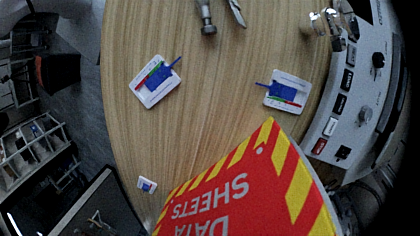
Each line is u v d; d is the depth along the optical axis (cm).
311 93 11.4
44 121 153.5
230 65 13.2
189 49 13.7
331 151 8.4
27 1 9.8
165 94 15.6
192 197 15.4
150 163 21.5
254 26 11.2
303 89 11.2
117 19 14.2
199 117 16.1
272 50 11.4
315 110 11.7
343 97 7.0
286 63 11.4
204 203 12.3
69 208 74.1
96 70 110.0
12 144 90.3
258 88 13.2
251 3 10.3
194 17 12.4
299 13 8.9
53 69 80.1
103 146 149.3
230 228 6.6
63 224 50.2
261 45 11.6
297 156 6.9
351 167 5.5
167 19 13.0
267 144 11.1
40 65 64.6
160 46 14.3
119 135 21.0
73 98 136.1
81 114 140.9
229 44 12.5
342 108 7.2
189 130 17.0
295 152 7.3
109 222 133.4
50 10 20.4
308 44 9.8
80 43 38.7
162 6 12.6
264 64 12.2
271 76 12.3
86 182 265.4
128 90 17.3
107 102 19.2
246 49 12.2
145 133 19.2
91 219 90.8
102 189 130.7
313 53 9.9
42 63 66.4
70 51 112.8
